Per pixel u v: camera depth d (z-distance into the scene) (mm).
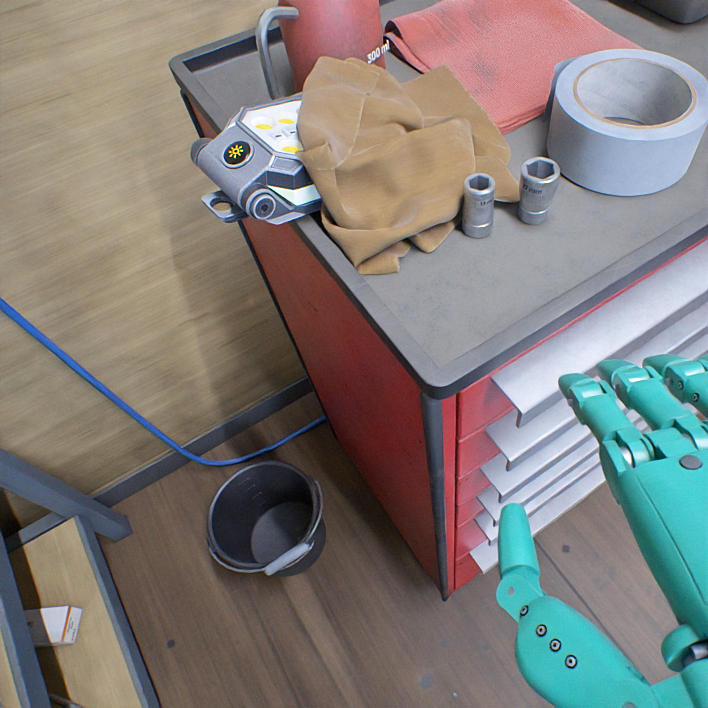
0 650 681
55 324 859
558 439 510
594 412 197
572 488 832
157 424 1164
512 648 1093
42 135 668
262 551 1194
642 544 151
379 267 356
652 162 366
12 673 669
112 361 975
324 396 895
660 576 143
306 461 1308
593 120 363
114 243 820
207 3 669
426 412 338
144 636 1122
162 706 1057
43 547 1038
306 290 499
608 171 376
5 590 730
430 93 456
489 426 430
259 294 1066
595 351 366
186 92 464
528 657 155
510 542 188
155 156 764
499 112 436
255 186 330
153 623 1134
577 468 666
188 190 828
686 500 144
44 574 1013
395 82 424
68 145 692
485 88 452
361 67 411
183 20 668
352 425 767
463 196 363
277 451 1323
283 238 460
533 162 355
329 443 1331
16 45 594
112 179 752
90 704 904
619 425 184
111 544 1219
